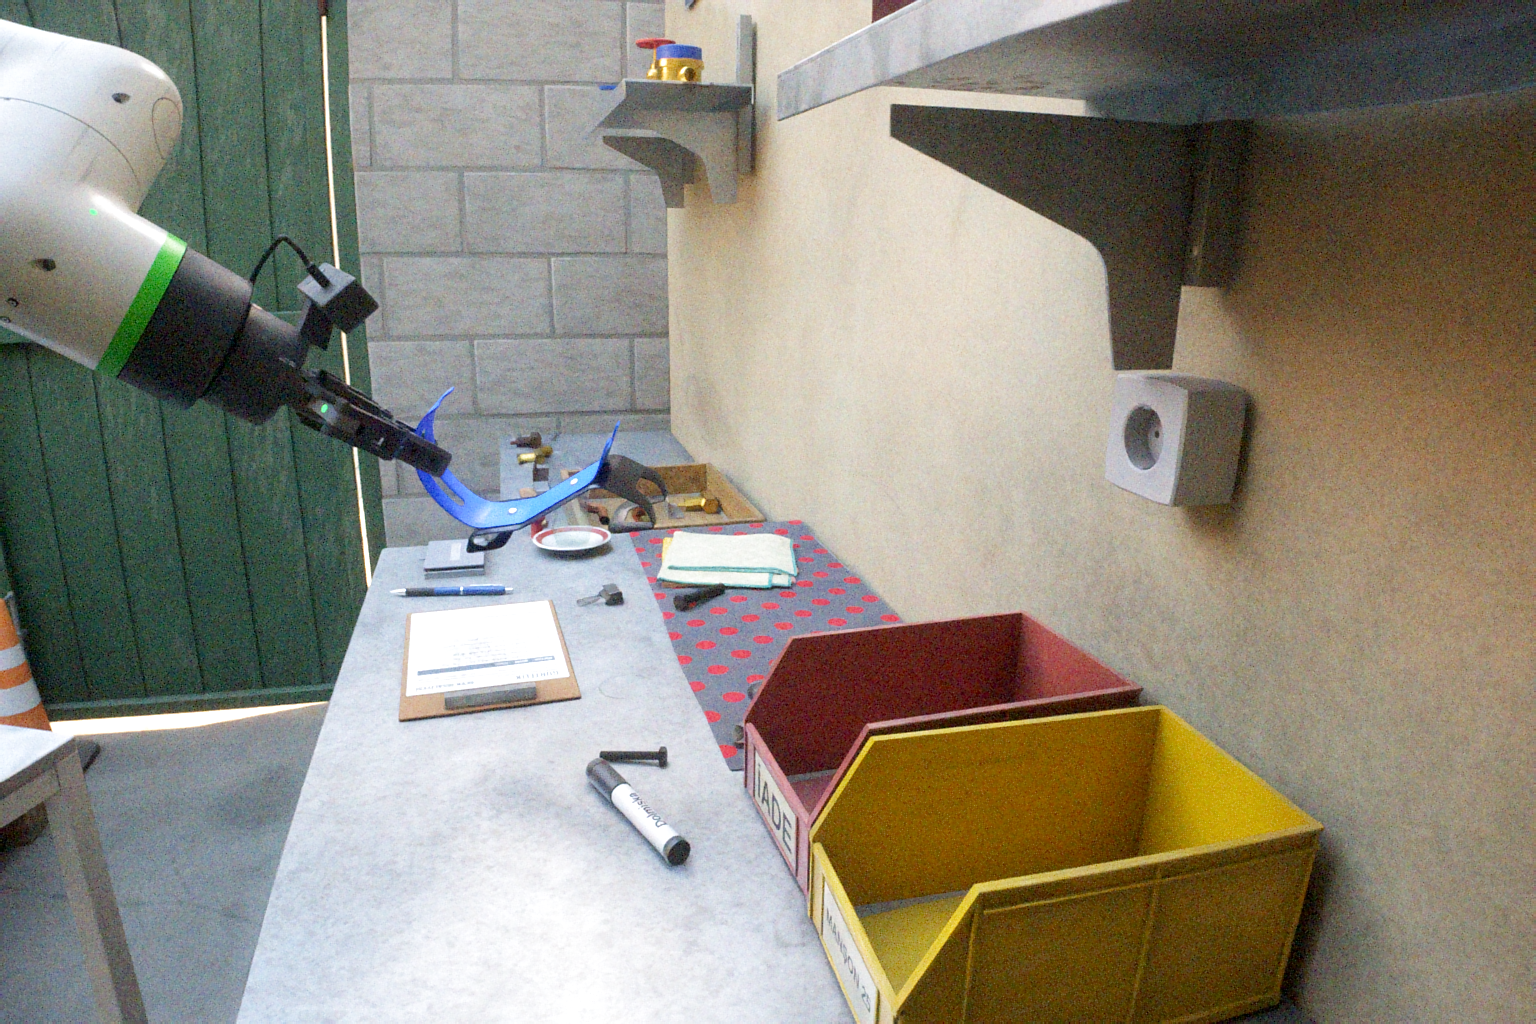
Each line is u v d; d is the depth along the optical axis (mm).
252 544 2495
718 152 1621
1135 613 697
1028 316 813
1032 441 819
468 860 676
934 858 627
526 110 2346
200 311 614
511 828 714
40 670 2429
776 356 1575
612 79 2376
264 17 2161
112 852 2005
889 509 1139
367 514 2518
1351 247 491
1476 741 435
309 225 2322
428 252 2379
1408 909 474
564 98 2359
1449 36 383
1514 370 406
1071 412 760
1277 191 538
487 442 2543
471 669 958
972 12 356
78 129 586
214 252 2280
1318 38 401
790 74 577
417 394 2465
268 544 2506
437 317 2426
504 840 699
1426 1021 465
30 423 2260
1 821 816
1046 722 618
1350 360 499
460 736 841
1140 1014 515
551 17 2299
